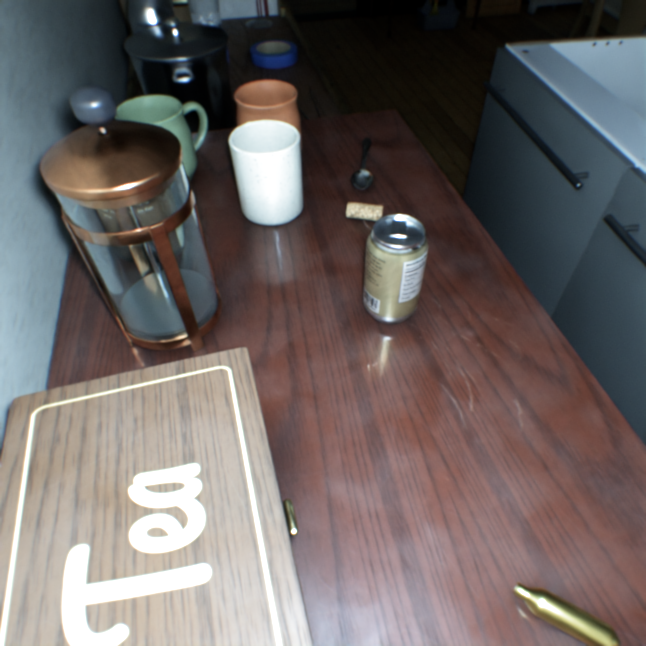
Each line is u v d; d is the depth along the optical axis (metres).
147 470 0.289
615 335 0.799
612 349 0.811
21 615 0.239
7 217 0.489
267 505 0.275
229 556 0.257
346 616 0.322
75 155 0.332
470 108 2.758
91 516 0.271
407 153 0.719
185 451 0.297
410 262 0.424
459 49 3.356
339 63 3.187
